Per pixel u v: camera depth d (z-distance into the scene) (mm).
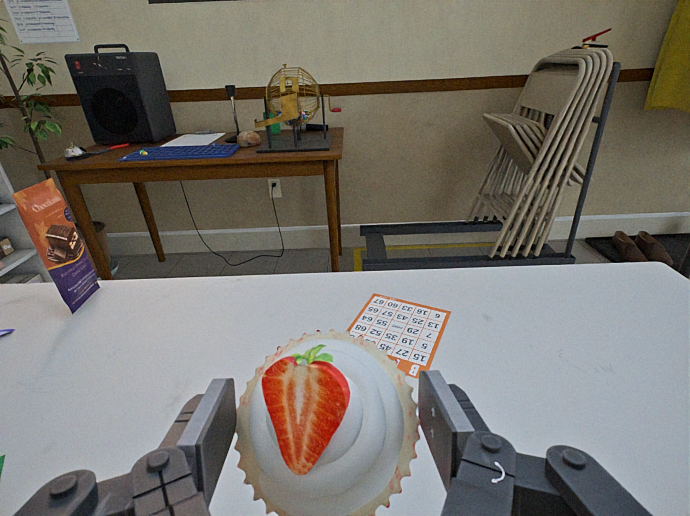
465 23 1825
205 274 2135
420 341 504
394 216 2286
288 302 596
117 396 443
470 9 1799
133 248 2374
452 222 2185
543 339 499
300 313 569
